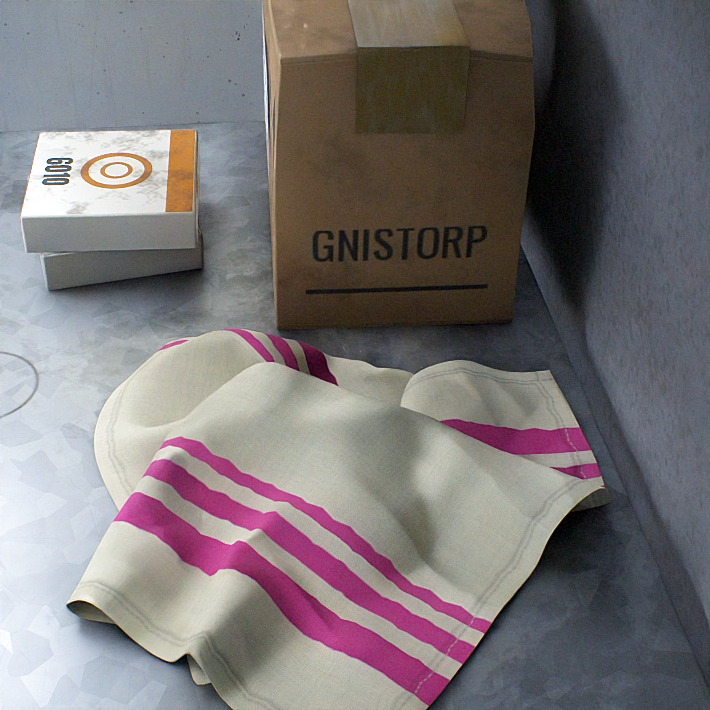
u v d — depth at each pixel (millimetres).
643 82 542
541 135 704
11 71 850
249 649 463
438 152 569
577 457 556
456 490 515
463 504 515
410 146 566
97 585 472
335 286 611
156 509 506
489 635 480
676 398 528
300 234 590
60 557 506
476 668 468
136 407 568
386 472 520
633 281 571
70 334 619
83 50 848
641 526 581
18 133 774
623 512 533
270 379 539
